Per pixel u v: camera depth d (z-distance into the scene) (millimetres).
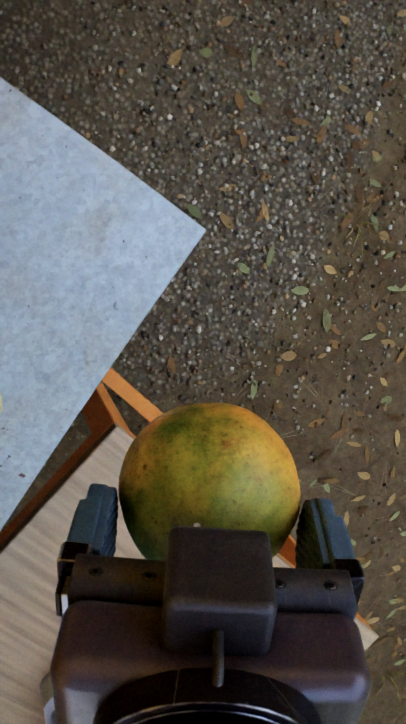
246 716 157
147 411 1261
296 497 267
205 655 179
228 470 249
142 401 1252
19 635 726
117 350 554
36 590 715
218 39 1217
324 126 1342
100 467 695
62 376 545
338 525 251
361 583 222
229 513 247
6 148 478
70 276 523
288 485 260
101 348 549
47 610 727
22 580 706
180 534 196
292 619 194
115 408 792
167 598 172
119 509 717
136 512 261
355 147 1377
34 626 729
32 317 523
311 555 252
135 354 1361
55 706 181
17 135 477
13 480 558
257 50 1247
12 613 715
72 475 689
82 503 253
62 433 560
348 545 240
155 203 527
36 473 563
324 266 1439
